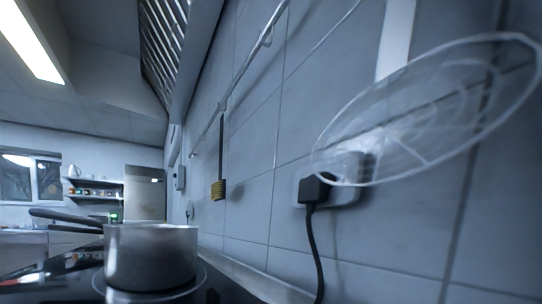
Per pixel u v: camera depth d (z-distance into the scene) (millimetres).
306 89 246
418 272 143
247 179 393
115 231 156
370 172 175
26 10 566
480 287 116
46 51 704
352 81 190
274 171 308
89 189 2394
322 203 206
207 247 618
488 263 114
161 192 2145
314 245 206
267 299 283
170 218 2172
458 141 125
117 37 897
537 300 99
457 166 125
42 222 1900
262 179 341
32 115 1909
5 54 1204
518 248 104
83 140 2302
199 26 564
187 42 615
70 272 210
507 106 108
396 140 124
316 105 231
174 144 1537
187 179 1010
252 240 373
